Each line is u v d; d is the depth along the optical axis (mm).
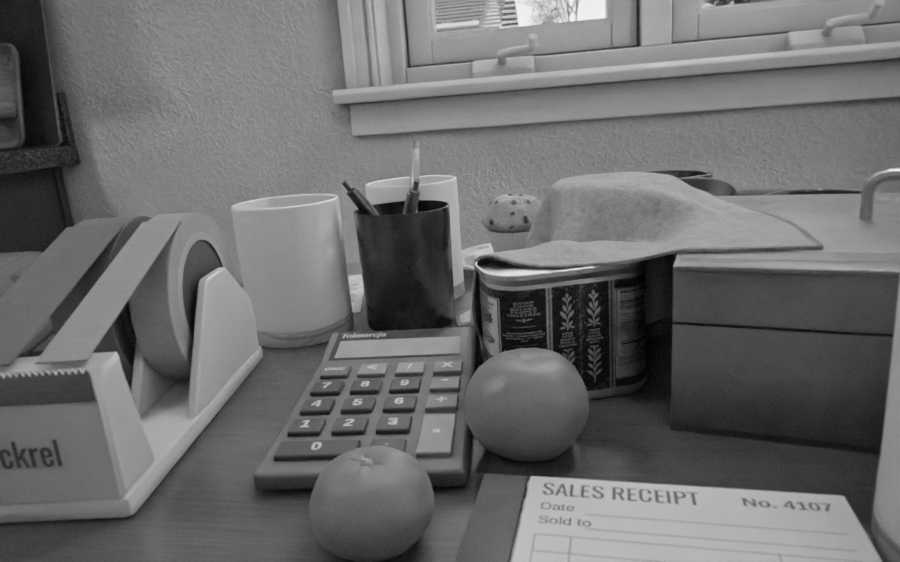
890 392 238
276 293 516
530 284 369
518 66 1190
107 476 303
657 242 425
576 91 1112
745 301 321
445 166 1197
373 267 528
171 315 381
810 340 314
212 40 1209
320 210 514
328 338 536
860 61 1017
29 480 305
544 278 369
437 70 1236
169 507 317
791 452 323
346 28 1146
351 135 1211
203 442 380
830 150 1080
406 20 1246
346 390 396
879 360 304
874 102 1051
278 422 398
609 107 1109
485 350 408
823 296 306
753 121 1089
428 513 267
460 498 306
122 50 1244
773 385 326
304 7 1165
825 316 308
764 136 1092
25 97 1259
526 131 1156
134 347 407
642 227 440
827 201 468
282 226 502
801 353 317
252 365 482
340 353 443
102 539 296
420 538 279
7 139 1244
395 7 1219
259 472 320
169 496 327
